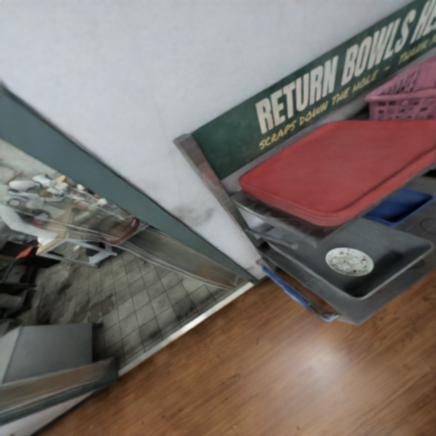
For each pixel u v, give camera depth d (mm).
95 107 239
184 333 1340
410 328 912
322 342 1006
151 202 372
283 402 906
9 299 2254
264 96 323
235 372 1063
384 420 759
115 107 249
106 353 1474
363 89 437
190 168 376
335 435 780
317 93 377
